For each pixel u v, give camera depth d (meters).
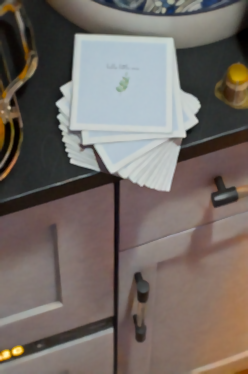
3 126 1.148
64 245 1.286
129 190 1.233
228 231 1.412
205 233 1.393
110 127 1.129
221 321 1.683
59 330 1.481
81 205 1.223
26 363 1.534
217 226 1.389
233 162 1.265
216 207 1.264
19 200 1.122
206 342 1.735
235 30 1.224
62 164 1.137
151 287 1.471
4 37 1.226
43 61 1.209
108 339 1.566
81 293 1.410
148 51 1.182
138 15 1.173
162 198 1.276
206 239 1.409
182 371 1.807
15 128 1.142
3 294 1.350
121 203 1.252
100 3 1.178
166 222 1.330
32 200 1.131
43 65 1.206
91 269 1.363
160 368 1.758
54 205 1.202
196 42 1.214
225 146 1.180
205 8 1.241
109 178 1.149
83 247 1.307
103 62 1.174
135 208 1.273
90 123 1.131
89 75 1.164
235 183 1.310
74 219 1.244
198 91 1.189
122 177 1.128
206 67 1.207
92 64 1.172
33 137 1.155
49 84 1.192
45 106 1.176
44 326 1.453
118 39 1.191
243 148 1.246
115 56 1.178
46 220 1.223
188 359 1.770
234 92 1.166
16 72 1.200
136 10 1.173
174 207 1.305
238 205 1.361
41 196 1.130
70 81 1.195
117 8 1.175
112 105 1.144
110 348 1.597
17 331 1.436
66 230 1.258
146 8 1.240
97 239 1.303
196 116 1.172
